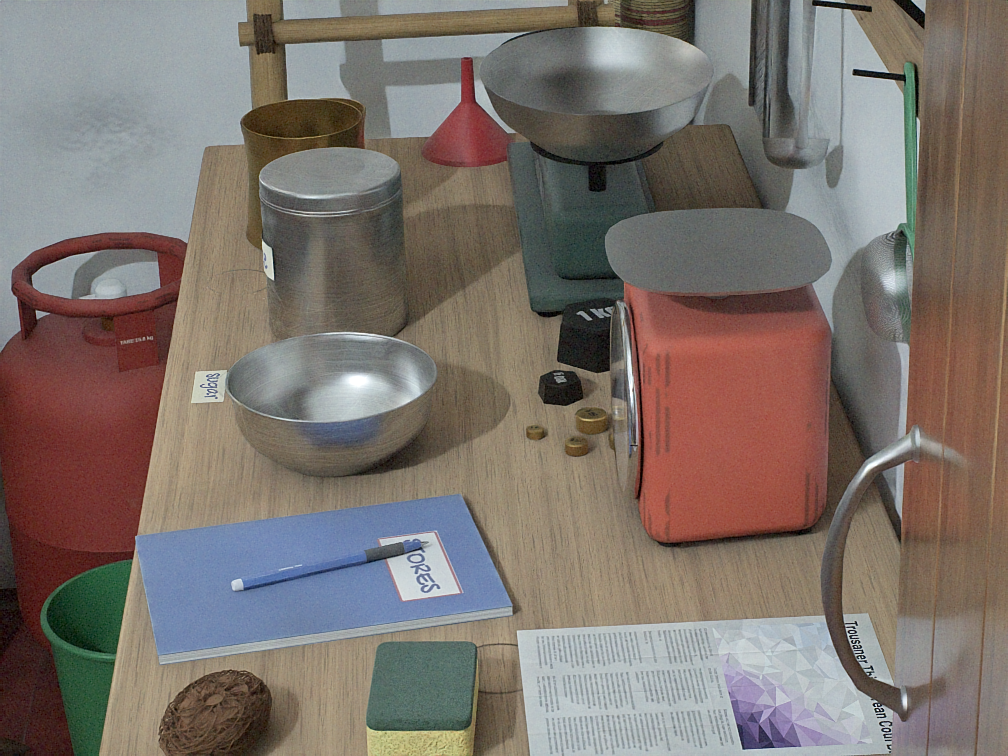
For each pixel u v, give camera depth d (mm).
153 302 2949
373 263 2073
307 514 1812
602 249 2138
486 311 2161
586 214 2126
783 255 1733
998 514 964
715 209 1816
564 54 2227
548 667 1625
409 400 1946
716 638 1652
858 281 1952
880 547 1760
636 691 1595
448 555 1750
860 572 1729
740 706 1576
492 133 2509
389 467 1894
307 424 1824
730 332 1702
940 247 1127
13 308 3268
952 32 1081
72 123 3167
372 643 1660
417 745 1521
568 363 2053
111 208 3218
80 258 3244
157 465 1908
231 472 1894
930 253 1162
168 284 2978
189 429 1964
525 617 1685
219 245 2318
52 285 3258
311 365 1970
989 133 978
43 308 2953
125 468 2980
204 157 2544
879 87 1829
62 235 3230
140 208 3220
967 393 1045
